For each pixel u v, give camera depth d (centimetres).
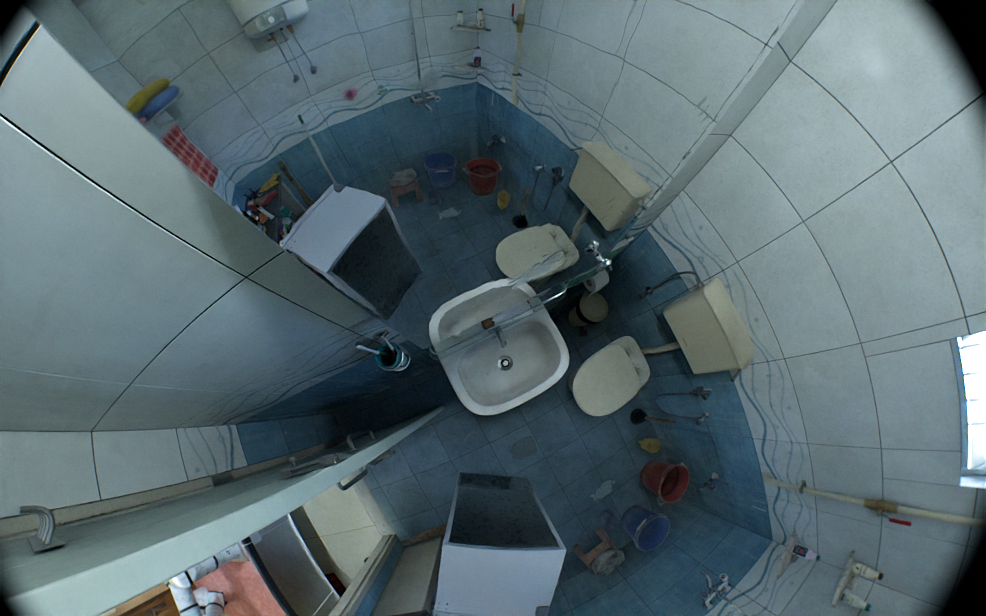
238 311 26.4
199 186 10.9
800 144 20.8
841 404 24.0
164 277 13.7
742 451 70.6
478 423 155.5
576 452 147.7
